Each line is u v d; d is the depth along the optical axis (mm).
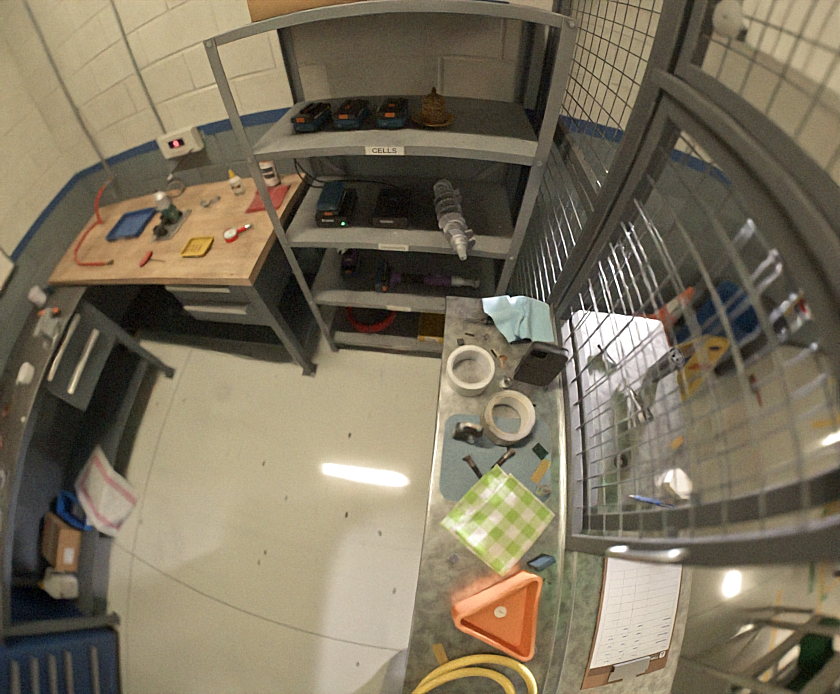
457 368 698
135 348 1489
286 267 1447
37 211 980
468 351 676
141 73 781
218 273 1021
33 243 1007
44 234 1077
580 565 473
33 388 808
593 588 445
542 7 595
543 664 375
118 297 1804
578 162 637
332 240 1090
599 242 513
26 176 818
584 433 579
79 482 1236
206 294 1191
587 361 690
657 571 432
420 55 828
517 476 572
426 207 1161
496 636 414
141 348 1537
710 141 204
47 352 899
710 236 1159
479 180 1257
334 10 439
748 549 128
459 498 559
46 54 448
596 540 394
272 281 1330
